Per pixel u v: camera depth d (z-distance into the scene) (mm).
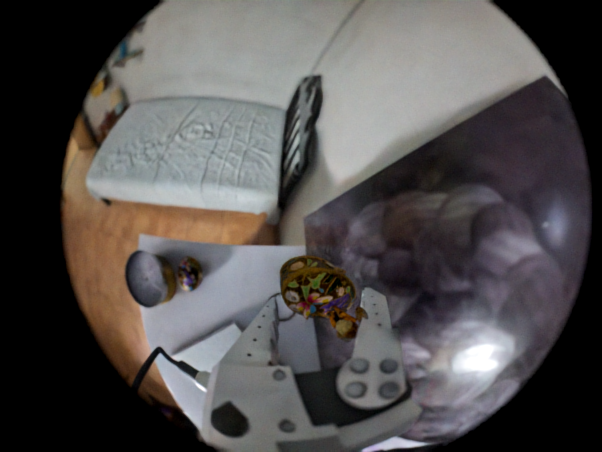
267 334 53
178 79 545
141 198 526
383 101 305
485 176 82
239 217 1164
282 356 187
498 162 70
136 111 395
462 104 141
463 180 100
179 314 133
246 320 193
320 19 474
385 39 260
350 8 378
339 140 484
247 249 246
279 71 868
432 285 110
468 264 87
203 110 791
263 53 678
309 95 706
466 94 129
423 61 181
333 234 236
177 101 671
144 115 461
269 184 872
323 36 619
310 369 192
